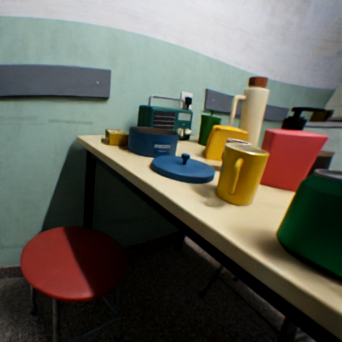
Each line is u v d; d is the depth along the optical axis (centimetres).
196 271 101.0
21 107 73.1
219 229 23.6
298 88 139.1
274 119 136.5
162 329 69.3
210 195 33.7
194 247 122.3
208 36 91.8
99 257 56.3
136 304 82.4
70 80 74.5
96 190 95.4
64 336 65.9
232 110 63.2
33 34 65.7
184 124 82.0
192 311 76.5
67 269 50.9
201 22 87.7
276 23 107.0
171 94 94.1
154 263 110.3
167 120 77.2
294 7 107.7
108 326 71.2
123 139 66.8
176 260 111.6
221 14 90.5
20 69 66.8
